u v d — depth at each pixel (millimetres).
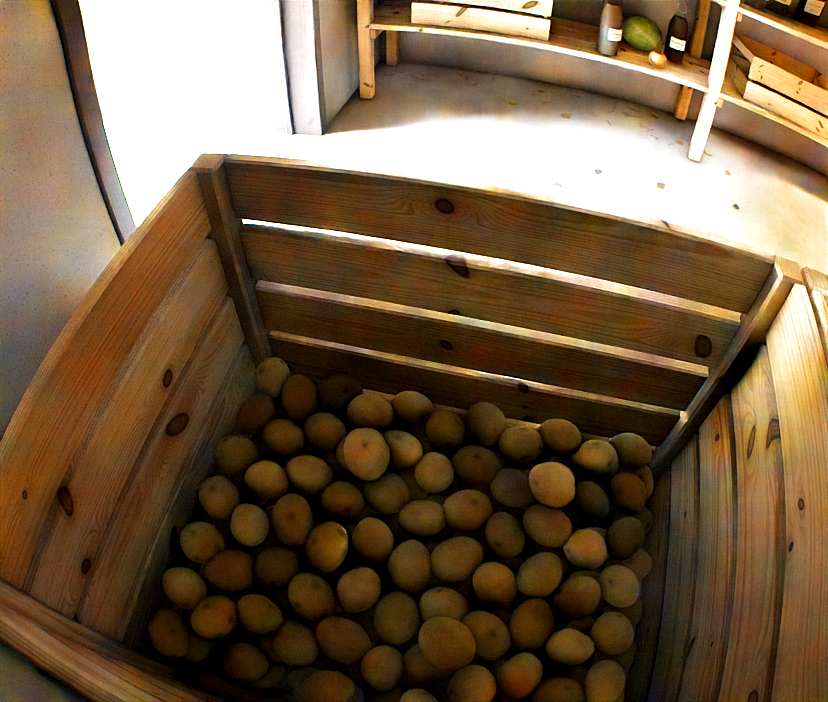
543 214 545
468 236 591
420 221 590
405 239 615
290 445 705
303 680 550
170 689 446
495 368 756
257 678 530
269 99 1836
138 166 1667
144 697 291
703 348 630
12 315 651
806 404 428
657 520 796
